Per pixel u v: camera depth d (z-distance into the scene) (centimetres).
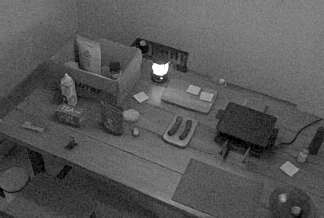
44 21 280.6
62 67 215.7
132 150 200.9
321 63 251.7
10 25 251.1
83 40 229.3
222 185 187.8
